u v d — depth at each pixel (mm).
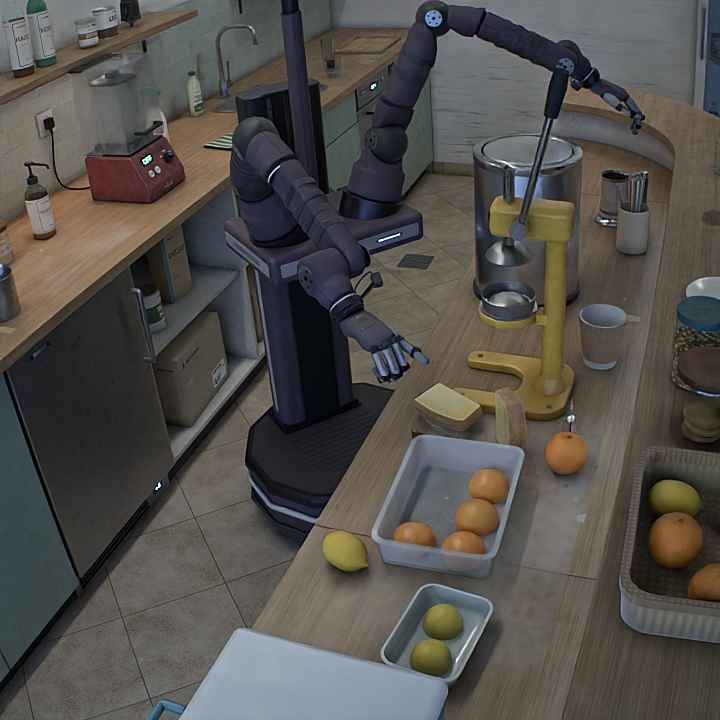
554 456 1521
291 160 1718
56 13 2873
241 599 2544
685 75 4428
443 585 1353
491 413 1723
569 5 4471
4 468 2138
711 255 1900
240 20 4053
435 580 1363
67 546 2435
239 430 3260
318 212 1674
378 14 4901
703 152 2465
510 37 2134
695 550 1093
